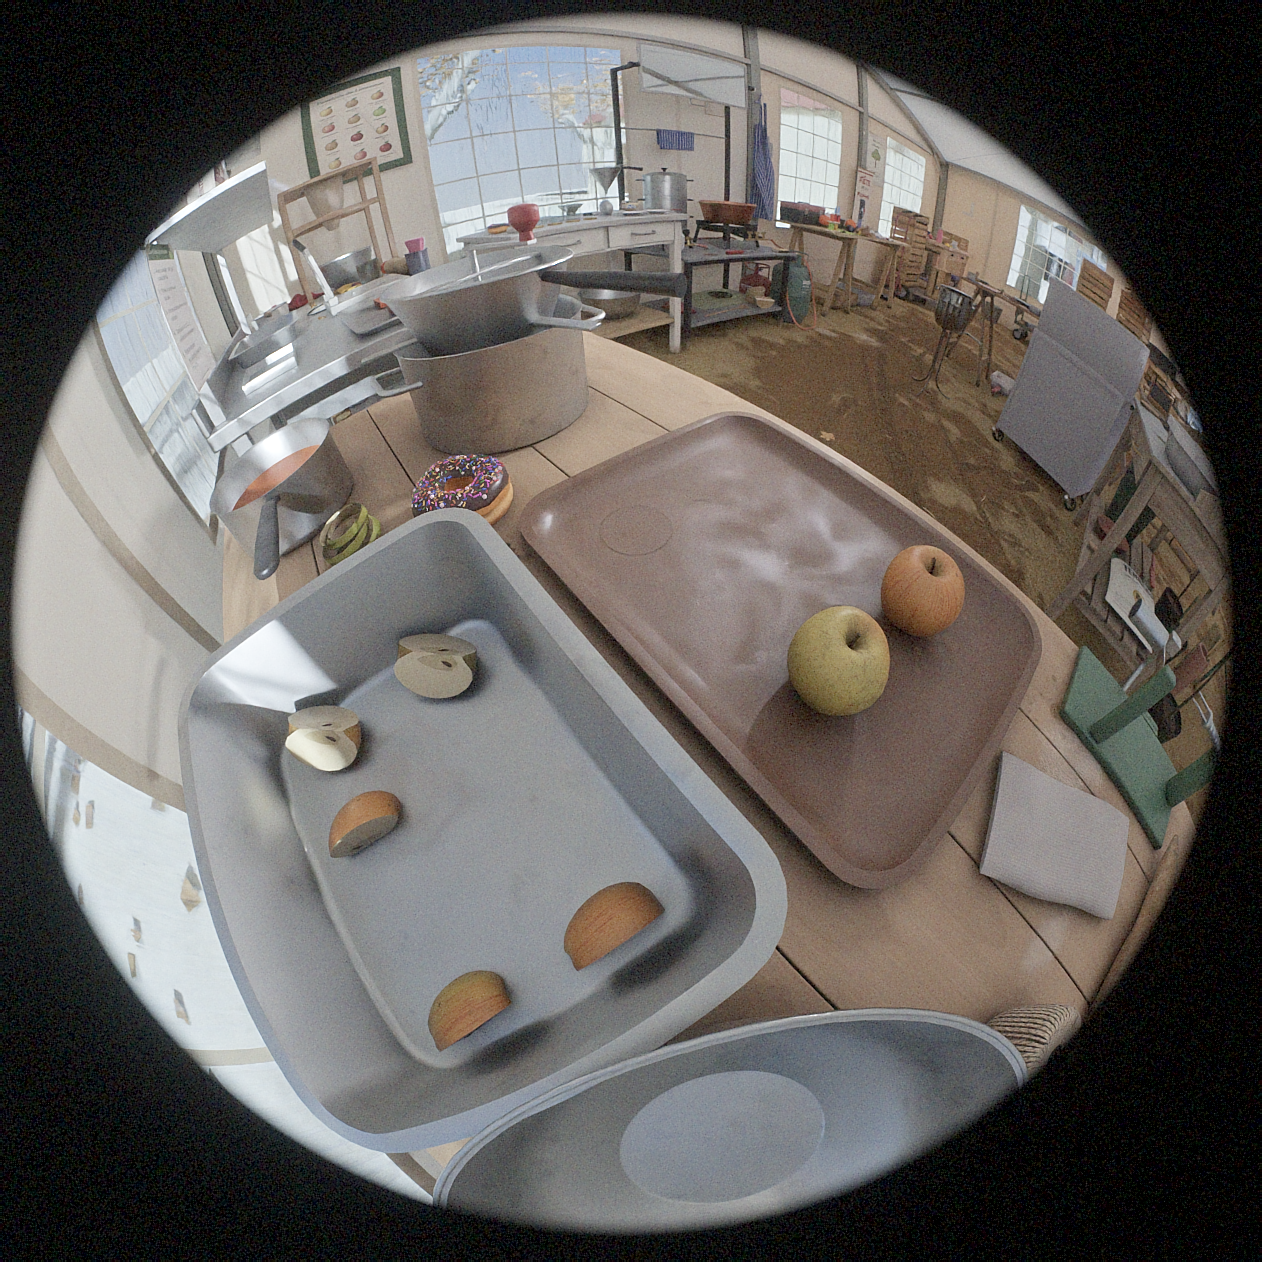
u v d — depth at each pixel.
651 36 0.959
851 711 0.261
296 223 1.159
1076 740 0.256
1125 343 0.781
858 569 0.369
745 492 0.431
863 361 2.366
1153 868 0.157
